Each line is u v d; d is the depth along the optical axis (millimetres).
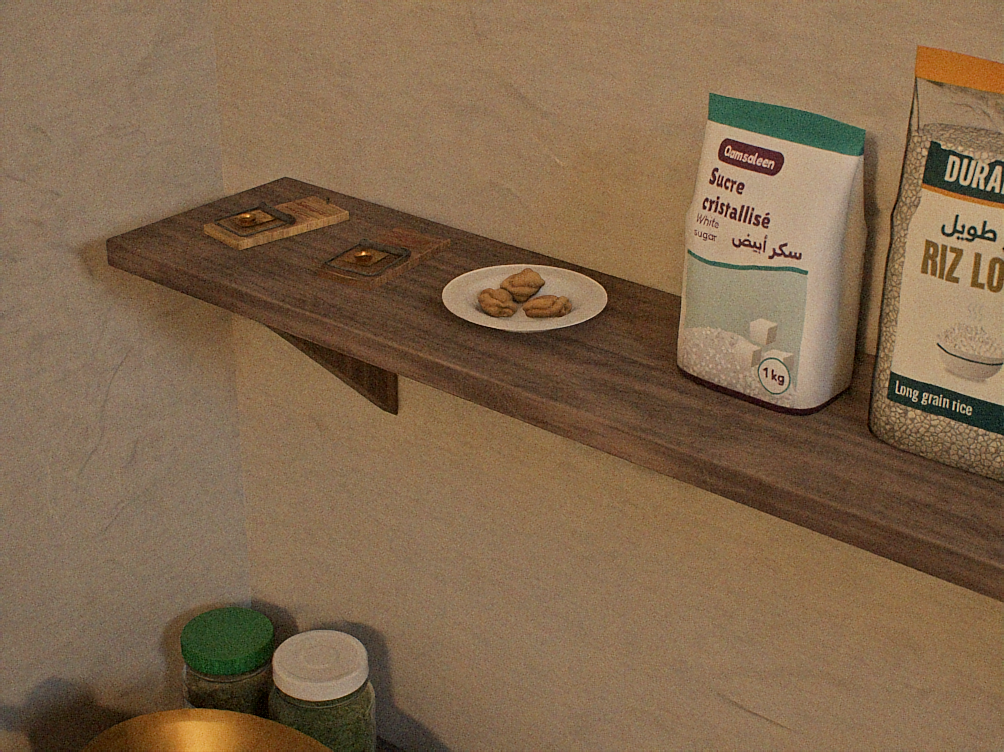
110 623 1483
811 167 951
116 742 1262
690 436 976
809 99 1052
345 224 1280
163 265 1214
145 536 1486
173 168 1390
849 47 1022
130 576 1486
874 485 926
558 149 1193
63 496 1398
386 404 1375
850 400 1020
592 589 1321
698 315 1016
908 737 1172
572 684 1373
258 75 1366
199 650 1460
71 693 1469
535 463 1314
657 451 975
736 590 1227
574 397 1020
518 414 1036
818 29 1031
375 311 1133
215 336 1484
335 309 1136
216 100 1406
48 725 1458
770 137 971
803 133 961
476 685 1451
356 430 1438
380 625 1508
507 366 1058
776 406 999
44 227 1304
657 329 1111
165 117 1368
